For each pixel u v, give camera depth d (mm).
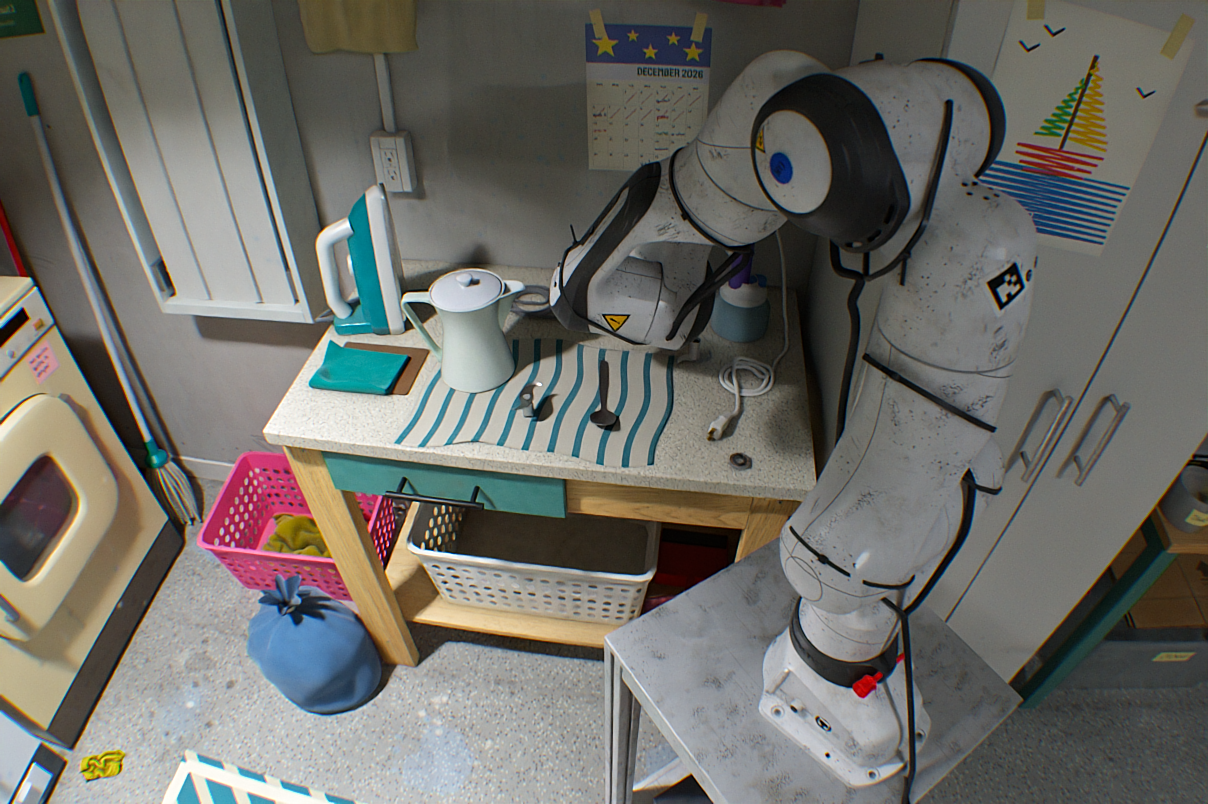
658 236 674
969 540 1176
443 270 1497
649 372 1262
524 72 1233
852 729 734
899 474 532
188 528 2033
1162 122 670
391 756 1568
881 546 544
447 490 1199
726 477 1088
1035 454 973
